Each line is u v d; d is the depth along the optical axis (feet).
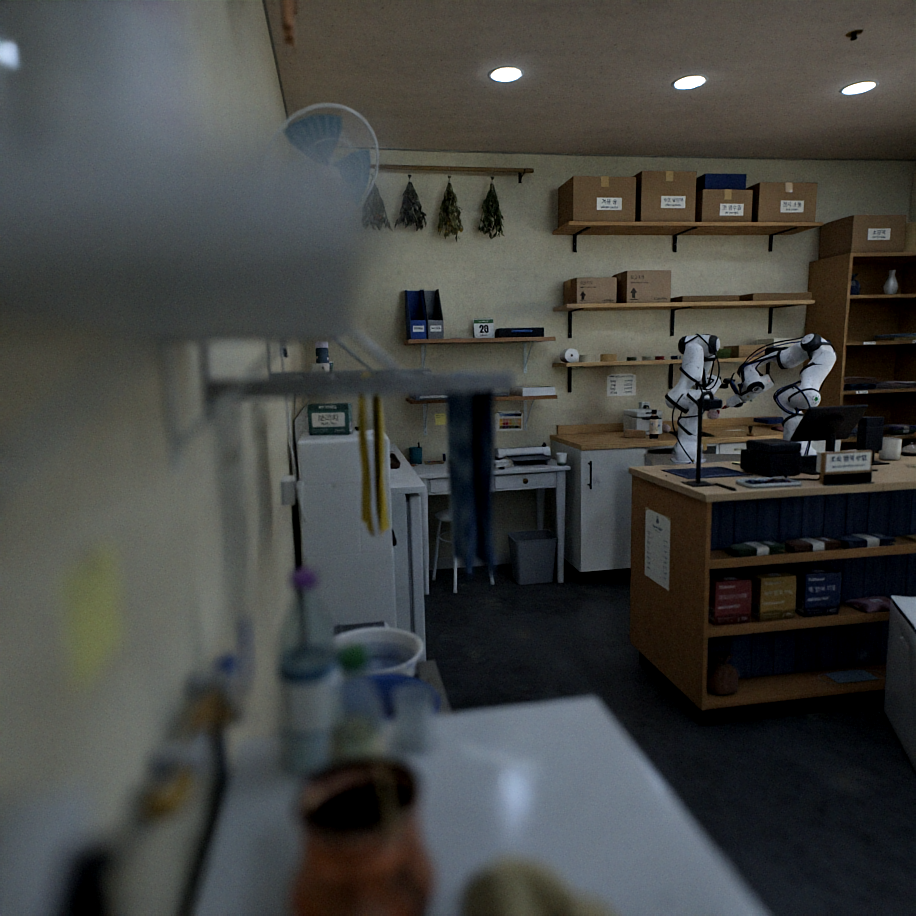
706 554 7.655
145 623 2.005
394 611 8.057
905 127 12.803
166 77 0.932
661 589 8.770
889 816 6.512
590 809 2.578
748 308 14.805
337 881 1.909
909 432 14.977
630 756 2.908
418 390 3.253
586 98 10.760
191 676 2.484
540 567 13.188
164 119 0.930
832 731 7.939
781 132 12.766
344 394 3.192
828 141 13.432
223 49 4.317
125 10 0.879
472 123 11.720
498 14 8.110
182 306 0.835
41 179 0.488
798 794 6.833
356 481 7.741
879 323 15.363
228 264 0.675
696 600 7.910
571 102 10.904
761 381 12.498
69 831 1.127
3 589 1.200
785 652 8.643
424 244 13.337
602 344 14.314
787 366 12.118
